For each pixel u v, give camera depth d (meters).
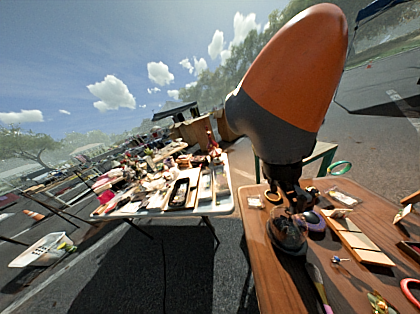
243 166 1.910
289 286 0.278
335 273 0.272
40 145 17.814
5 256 1.862
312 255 0.311
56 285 1.118
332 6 0.083
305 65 0.094
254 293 0.666
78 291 1.000
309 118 0.120
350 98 3.204
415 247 0.256
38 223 2.618
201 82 36.935
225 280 0.755
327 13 0.081
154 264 0.991
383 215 0.336
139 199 0.852
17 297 1.141
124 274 1.000
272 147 0.161
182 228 1.223
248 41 22.133
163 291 0.810
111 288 0.936
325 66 0.091
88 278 1.074
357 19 2.558
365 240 0.291
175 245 1.081
